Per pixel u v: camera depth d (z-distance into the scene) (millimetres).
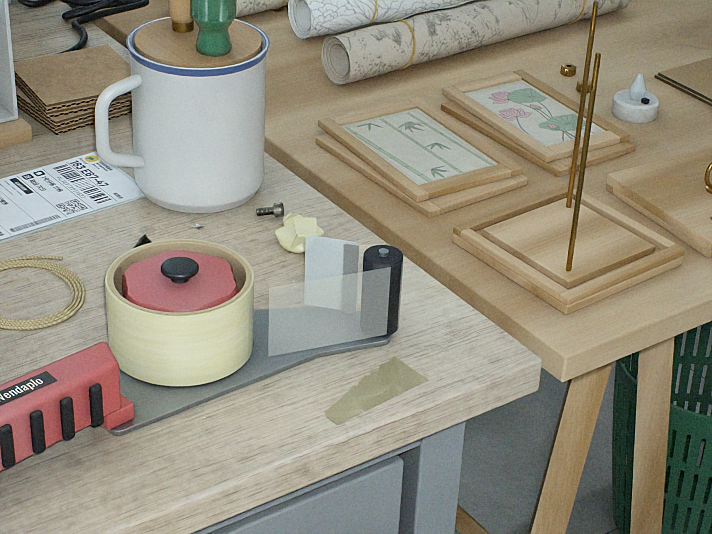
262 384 838
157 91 959
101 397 765
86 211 999
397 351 872
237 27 1002
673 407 1752
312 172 1163
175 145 974
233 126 974
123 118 1128
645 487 1252
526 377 871
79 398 762
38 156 1068
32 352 856
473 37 1358
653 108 1260
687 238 1085
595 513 1990
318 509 858
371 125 1216
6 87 1086
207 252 870
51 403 748
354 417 815
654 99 1269
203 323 806
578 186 985
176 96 955
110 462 773
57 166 1053
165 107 962
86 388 763
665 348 1158
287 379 843
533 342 979
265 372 842
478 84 1291
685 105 1300
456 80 1326
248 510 826
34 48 1236
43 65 1148
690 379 2270
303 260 958
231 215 1005
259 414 814
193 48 968
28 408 739
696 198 1120
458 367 861
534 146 1190
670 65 1376
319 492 855
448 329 895
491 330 896
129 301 811
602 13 1463
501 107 1257
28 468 766
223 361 828
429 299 923
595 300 1010
